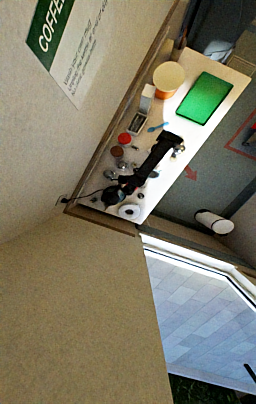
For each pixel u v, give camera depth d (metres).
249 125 1.550
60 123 0.371
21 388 0.208
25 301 0.321
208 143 1.622
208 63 0.702
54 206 0.683
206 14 0.914
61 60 0.267
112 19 0.321
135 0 0.355
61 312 0.326
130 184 0.554
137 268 0.597
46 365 0.239
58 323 0.303
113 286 0.456
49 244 0.540
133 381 0.259
